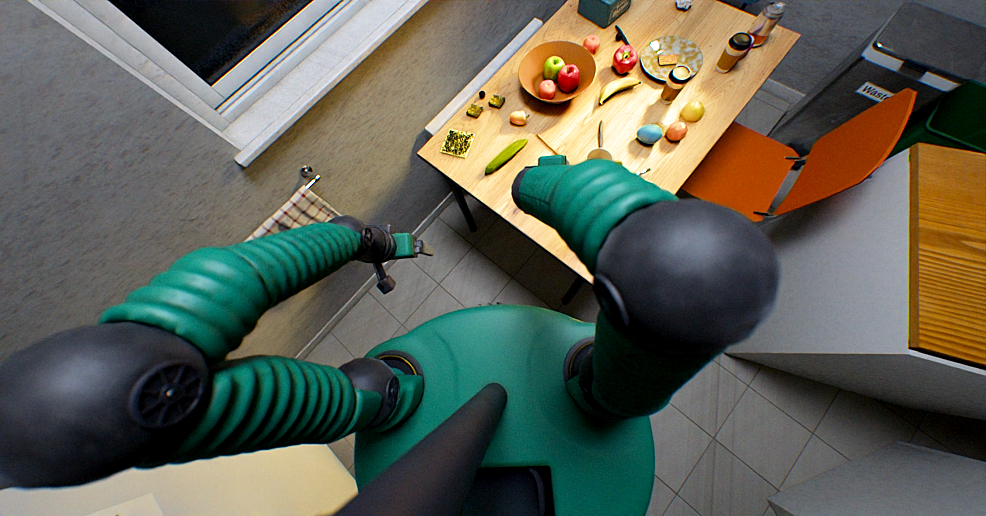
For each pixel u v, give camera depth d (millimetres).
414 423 557
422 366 583
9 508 668
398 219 1583
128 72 597
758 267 142
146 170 707
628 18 1177
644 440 516
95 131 611
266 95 876
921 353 759
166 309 206
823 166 1064
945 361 749
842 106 1403
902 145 1363
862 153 934
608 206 201
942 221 817
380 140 1174
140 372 175
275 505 1089
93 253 726
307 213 1038
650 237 158
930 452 1196
